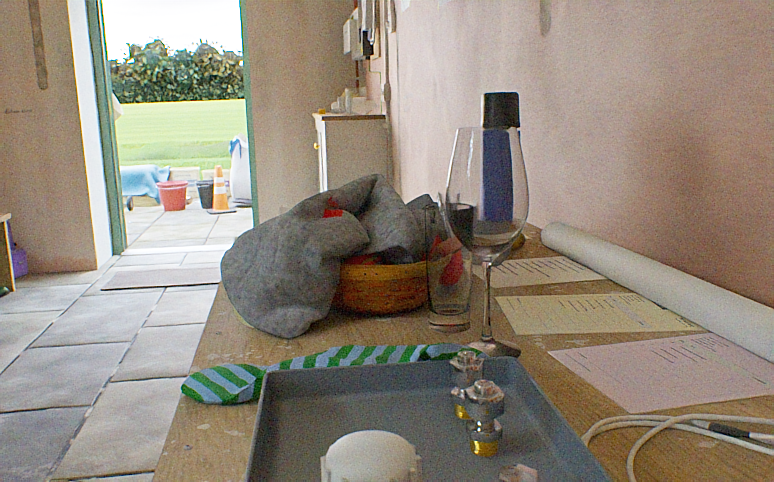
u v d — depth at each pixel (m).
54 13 4.242
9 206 4.427
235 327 0.806
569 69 1.286
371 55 3.819
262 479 0.472
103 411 2.446
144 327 3.379
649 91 1.012
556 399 0.594
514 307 0.853
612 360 0.675
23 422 2.374
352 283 0.799
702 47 0.880
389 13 3.145
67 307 3.745
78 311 3.655
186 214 6.804
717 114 0.857
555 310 0.837
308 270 0.770
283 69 4.506
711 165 0.875
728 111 0.836
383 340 0.750
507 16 1.614
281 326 0.762
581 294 0.905
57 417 2.408
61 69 4.311
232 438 0.539
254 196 5.099
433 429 0.539
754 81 0.787
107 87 4.831
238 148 7.354
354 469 0.340
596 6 1.164
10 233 4.335
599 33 1.159
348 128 3.555
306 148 4.629
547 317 0.811
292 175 4.651
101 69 4.773
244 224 6.159
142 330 3.319
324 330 0.788
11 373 2.821
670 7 0.946
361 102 3.566
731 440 0.511
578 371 0.650
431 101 2.477
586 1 1.200
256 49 4.457
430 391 0.605
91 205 4.527
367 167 3.609
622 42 1.083
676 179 0.954
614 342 0.727
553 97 1.368
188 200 7.427
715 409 0.568
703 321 0.747
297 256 0.766
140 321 3.458
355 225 0.806
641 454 0.500
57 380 2.735
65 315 3.590
